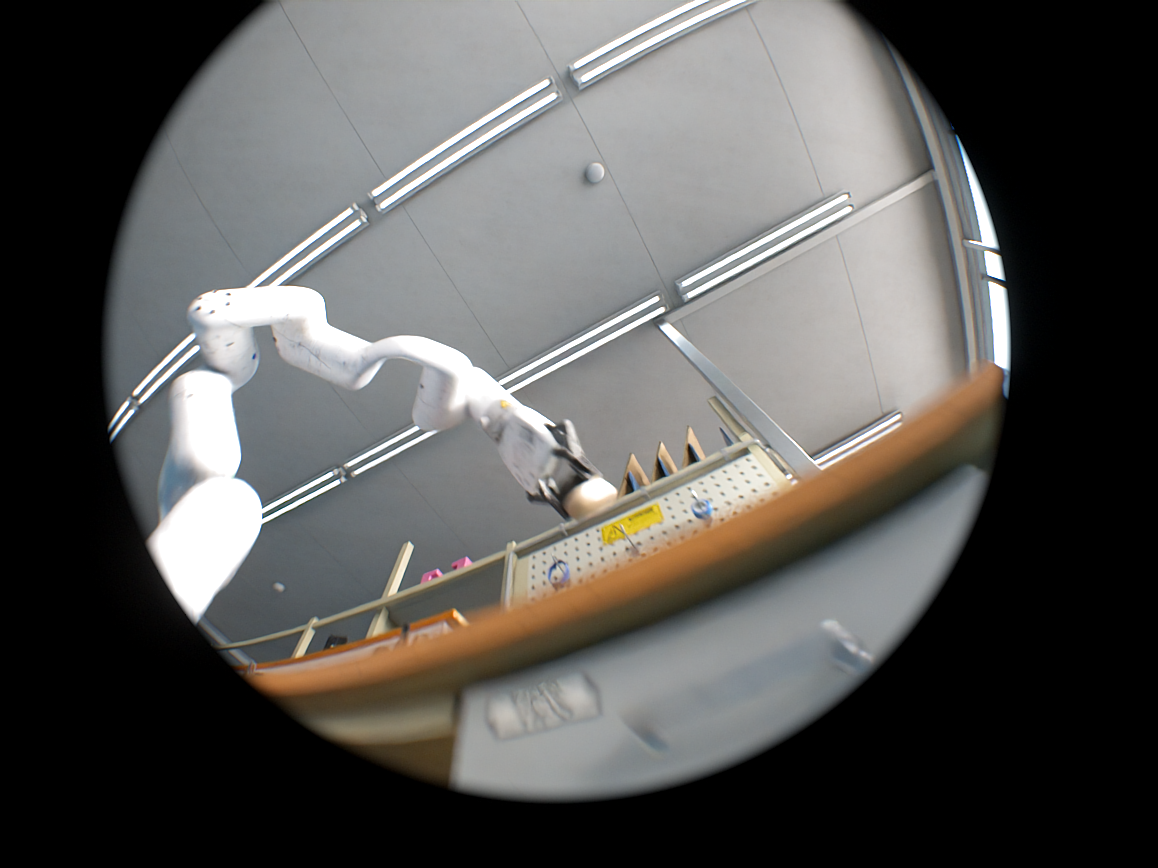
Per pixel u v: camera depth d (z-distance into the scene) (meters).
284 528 3.080
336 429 2.761
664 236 2.356
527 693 0.259
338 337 0.627
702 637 0.237
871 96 2.070
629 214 2.311
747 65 2.036
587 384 2.673
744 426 2.806
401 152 2.172
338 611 3.432
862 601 0.200
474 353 2.585
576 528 1.303
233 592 3.394
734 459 1.257
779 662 0.169
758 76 2.055
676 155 2.204
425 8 1.917
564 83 2.070
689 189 2.268
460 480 2.918
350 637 3.570
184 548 0.330
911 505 0.246
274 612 3.471
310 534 3.099
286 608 3.441
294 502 2.931
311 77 2.011
